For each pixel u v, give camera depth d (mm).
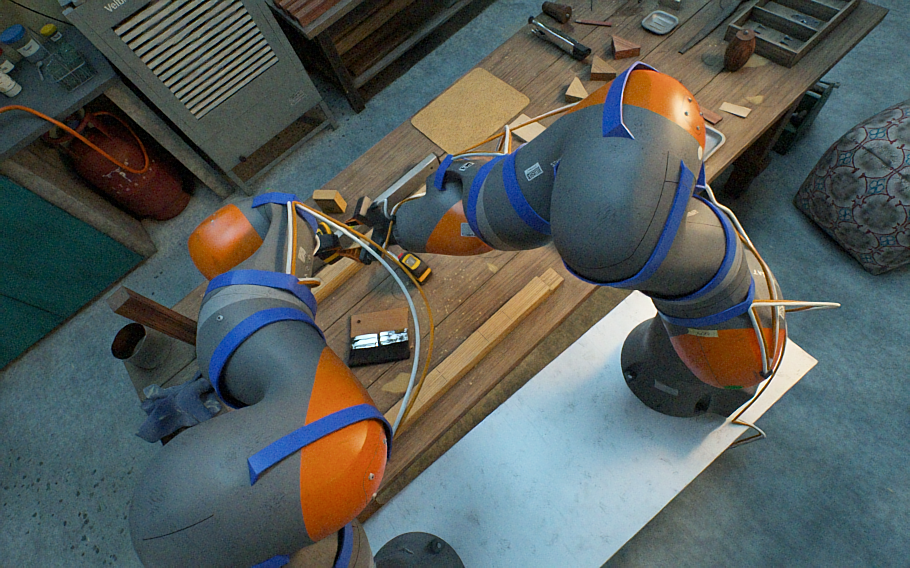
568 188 451
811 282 1726
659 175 420
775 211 1872
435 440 1042
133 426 2044
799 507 1445
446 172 783
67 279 2230
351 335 1166
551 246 1171
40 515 1951
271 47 2079
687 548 1458
